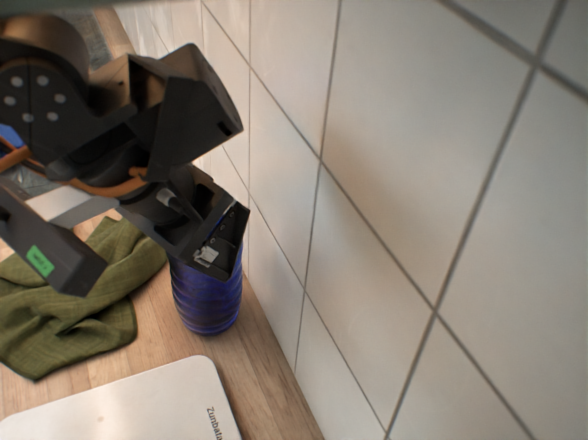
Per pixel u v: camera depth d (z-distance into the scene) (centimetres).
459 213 26.9
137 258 68.0
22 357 61.2
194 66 37.5
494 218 24.7
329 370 50.1
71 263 36.4
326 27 34.9
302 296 52.2
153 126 37.6
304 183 44.7
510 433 27.5
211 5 56.6
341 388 48.3
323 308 47.6
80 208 40.4
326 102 37.4
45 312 62.4
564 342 22.7
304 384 58.7
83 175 39.2
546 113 20.7
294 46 40.1
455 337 29.9
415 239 31.1
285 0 39.7
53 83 33.0
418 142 28.6
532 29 20.4
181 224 48.4
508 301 25.2
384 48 29.5
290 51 41.0
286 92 43.6
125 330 63.3
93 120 35.3
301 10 37.7
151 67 36.5
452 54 24.7
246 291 69.8
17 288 67.0
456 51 24.4
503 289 25.3
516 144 22.5
